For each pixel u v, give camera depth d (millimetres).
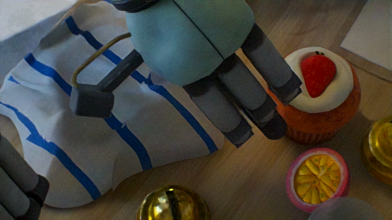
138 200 768
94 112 645
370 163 761
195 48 618
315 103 738
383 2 857
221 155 788
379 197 769
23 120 783
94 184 759
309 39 843
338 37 840
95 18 820
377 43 836
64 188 755
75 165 758
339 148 791
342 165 737
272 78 659
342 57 830
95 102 643
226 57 633
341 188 729
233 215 762
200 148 775
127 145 761
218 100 648
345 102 752
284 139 795
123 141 762
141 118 754
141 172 780
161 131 760
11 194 597
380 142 756
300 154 788
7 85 802
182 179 777
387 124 753
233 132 667
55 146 758
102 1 839
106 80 649
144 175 779
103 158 759
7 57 1884
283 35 845
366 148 764
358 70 828
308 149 790
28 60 799
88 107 642
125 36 644
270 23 851
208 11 617
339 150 790
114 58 796
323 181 741
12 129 799
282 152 789
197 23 615
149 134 757
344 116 750
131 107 755
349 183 735
